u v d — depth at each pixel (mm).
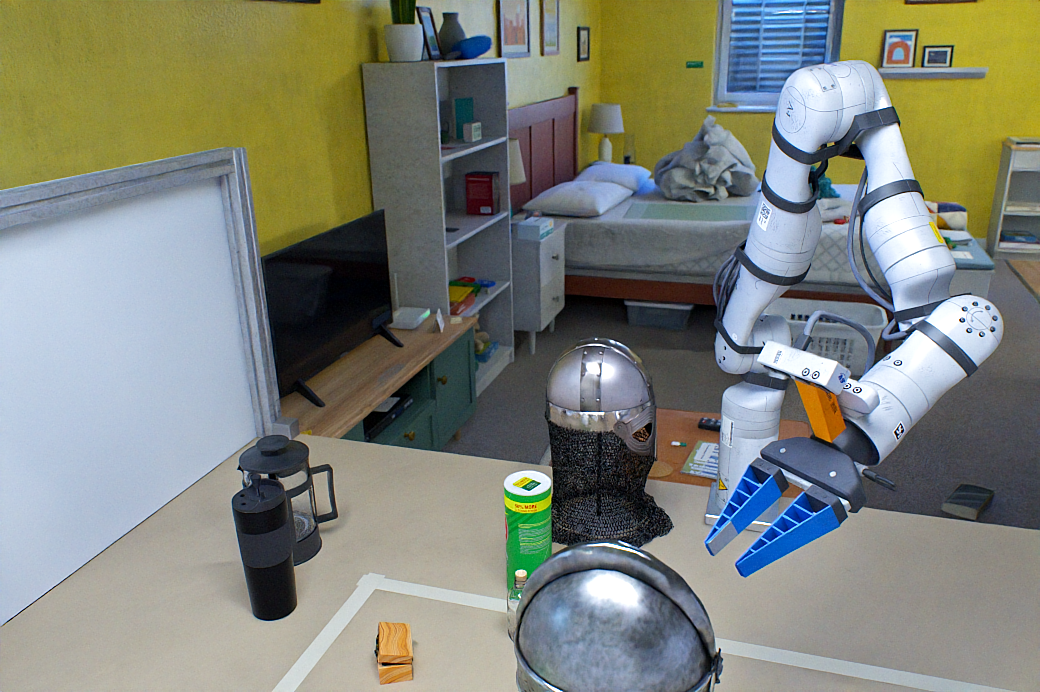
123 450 1355
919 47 5962
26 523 1187
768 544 779
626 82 6682
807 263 1128
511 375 4086
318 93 2889
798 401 3727
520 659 714
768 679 1036
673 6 6382
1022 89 5852
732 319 1234
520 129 4826
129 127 2094
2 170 1772
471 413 3366
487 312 4194
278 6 2629
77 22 1918
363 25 3135
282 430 1684
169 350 1439
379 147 3221
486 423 3576
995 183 6101
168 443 1457
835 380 753
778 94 6481
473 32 4154
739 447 1318
